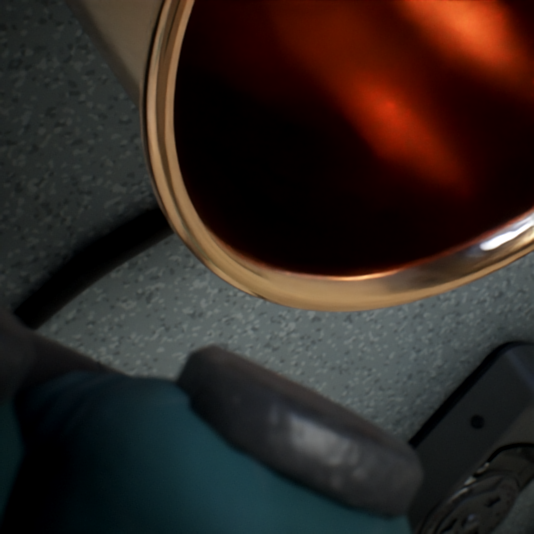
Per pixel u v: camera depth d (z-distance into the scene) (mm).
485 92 193
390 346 369
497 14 199
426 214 179
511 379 389
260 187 172
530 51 193
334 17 209
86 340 301
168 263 299
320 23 208
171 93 127
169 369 323
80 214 276
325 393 367
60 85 252
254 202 167
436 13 204
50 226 273
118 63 147
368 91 197
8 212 265
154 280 301
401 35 204
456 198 182
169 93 127
